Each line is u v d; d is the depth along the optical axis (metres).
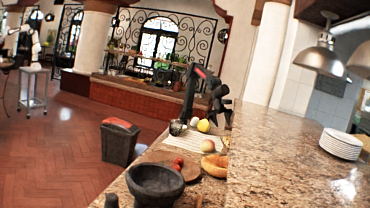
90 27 4.725
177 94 4.428
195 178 0.949
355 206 0.409
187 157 1.182
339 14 0.924
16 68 6.030
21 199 1.448
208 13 7.031
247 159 0.598
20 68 2.901
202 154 1.258
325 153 0.779
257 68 1.839
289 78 1.424
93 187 2.042
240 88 4.395
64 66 7.837
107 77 4.620
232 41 4.243
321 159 0.704
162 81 5.216
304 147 0.802
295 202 0.417
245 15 4.093
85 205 1.750
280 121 1.161
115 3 4.712
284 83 1.446
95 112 4.126
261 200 0.411
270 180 0.501
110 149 2.541
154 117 4.625
